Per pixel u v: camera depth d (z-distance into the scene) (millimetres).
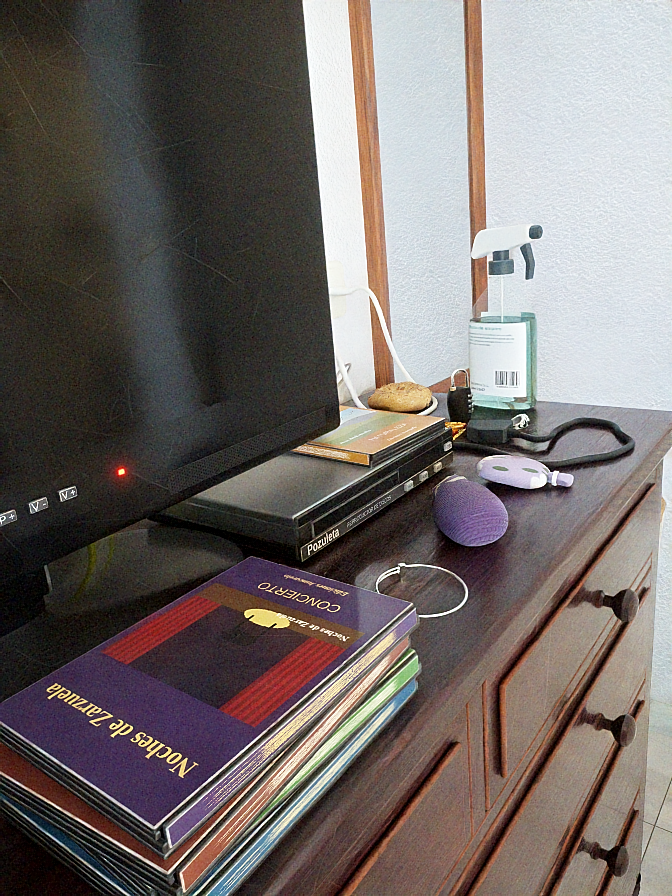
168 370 535
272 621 407
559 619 624
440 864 476
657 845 1293
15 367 439
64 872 324
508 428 854
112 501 509
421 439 737
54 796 312
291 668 362
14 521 451
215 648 386
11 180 424
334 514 618
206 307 559
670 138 1223
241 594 440
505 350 951
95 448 493
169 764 304
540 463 725
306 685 348
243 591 443
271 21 580
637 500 831
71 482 481
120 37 471
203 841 282
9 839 345
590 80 1269
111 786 295
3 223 423
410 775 438
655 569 962
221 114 549
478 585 537
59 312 458
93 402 486
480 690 516
